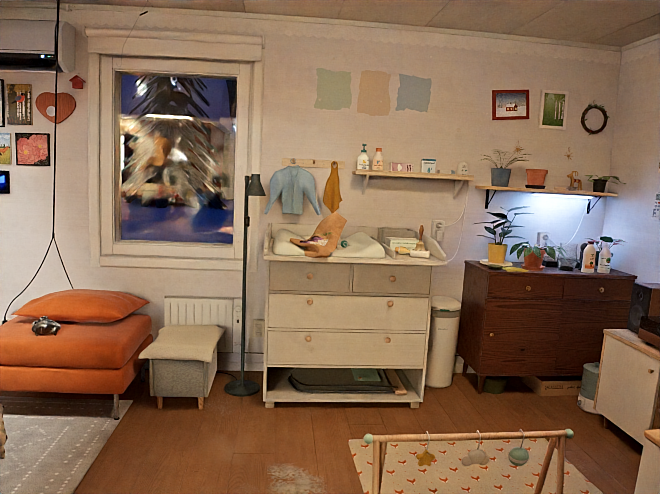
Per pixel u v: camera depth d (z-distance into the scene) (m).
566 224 3.380
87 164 3.053
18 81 2.944
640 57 3.052
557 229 3.380
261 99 3.075
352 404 2.903
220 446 2.377
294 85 3.092
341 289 2.727
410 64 3.134
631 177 3.128
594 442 2.552
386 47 3.106
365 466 2.264
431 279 2.765
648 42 2.971
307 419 2.695
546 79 3.221
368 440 1.534
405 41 3.109
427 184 3.256
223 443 2.405
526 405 2.978
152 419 2.597
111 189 3.066
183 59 3.012
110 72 2.964
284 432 2.544
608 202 3.357
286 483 2.111
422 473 2.226
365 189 3.186
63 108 2.971
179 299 3.144
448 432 2.617
